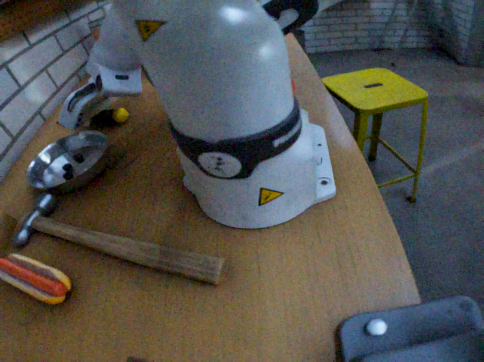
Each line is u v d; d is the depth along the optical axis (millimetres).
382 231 310
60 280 287
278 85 222
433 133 1621
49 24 646
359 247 302
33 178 437
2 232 372
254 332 255
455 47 2082
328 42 2553
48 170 474
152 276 314
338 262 294
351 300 263
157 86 220
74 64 785
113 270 326
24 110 583
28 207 430
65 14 713
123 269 325
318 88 541
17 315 291
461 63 2203
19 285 291
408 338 214
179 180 417
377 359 165
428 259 1098
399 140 1620
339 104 1957
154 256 305
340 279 280
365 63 2377
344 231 319
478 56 2085
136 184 425
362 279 276
